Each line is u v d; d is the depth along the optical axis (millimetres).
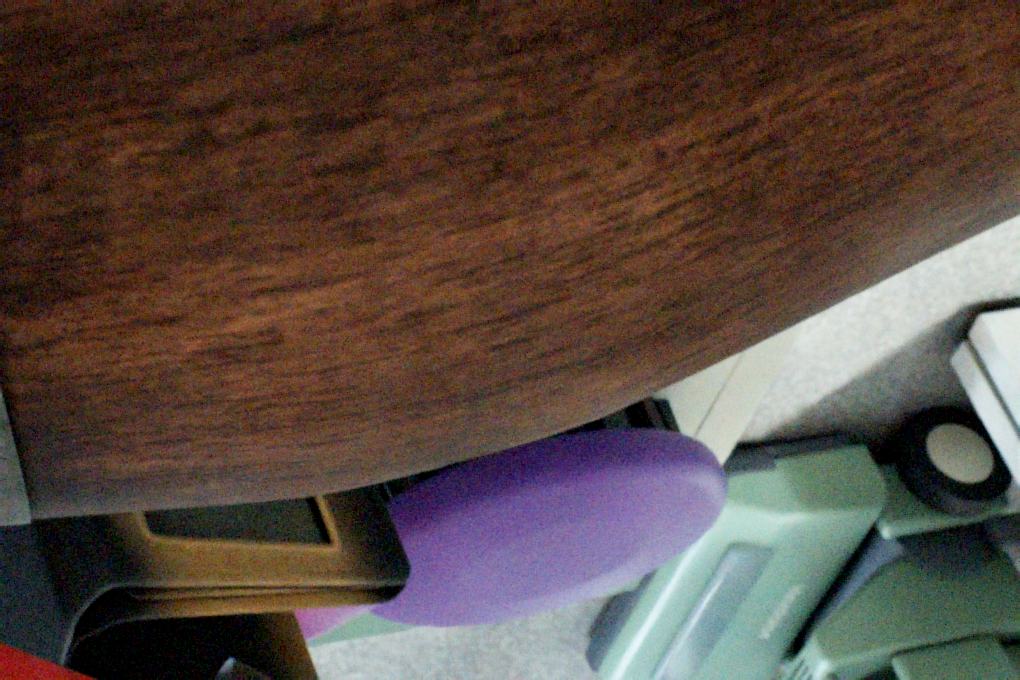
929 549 2676
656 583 2679
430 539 713
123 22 230
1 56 230
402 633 2678
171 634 657
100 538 558
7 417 252
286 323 247
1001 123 270
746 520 2578
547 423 279
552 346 261
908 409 2693
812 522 2593
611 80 242
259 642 664
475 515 712
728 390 776
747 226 261
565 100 241
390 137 237
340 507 605
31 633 568
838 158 261
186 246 240
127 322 245
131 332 246
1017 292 2590
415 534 712
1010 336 2554
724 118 250
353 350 252
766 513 2574
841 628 2599
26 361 247
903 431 2725
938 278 2517
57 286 241
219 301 244
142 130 234
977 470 2675
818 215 266
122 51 231
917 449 2670
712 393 774
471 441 277
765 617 2713
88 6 229
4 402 251
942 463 2667
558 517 724
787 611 2716
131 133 234
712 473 745
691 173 252
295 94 234
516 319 255
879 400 2657
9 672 107
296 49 232
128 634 654
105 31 230
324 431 262
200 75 232
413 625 822
